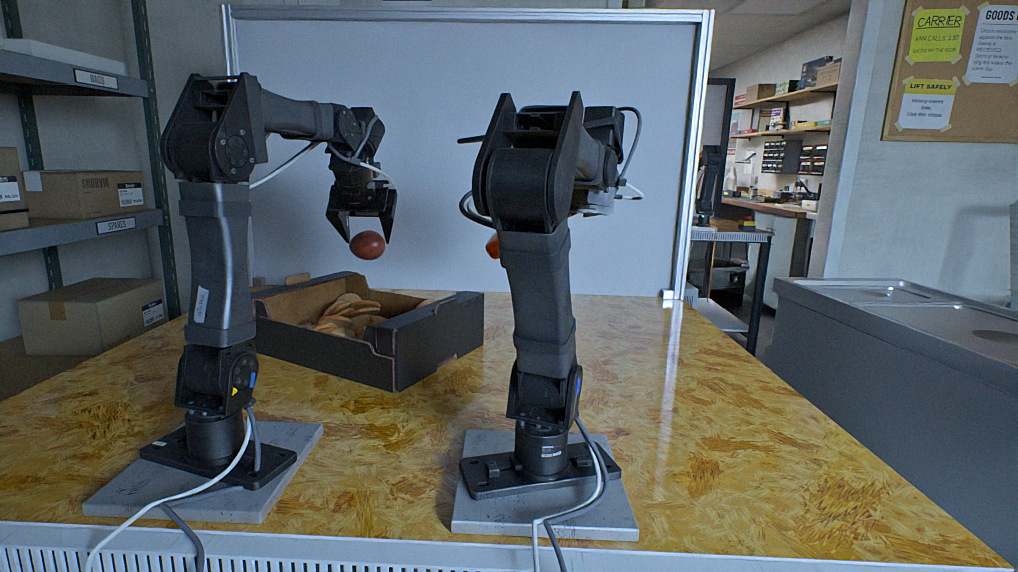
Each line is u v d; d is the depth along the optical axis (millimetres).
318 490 637
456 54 1459
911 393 1146
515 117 505
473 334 1101
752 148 6002
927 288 1536
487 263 1586
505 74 1465
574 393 617
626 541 562
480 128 1500
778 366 1618
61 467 672
